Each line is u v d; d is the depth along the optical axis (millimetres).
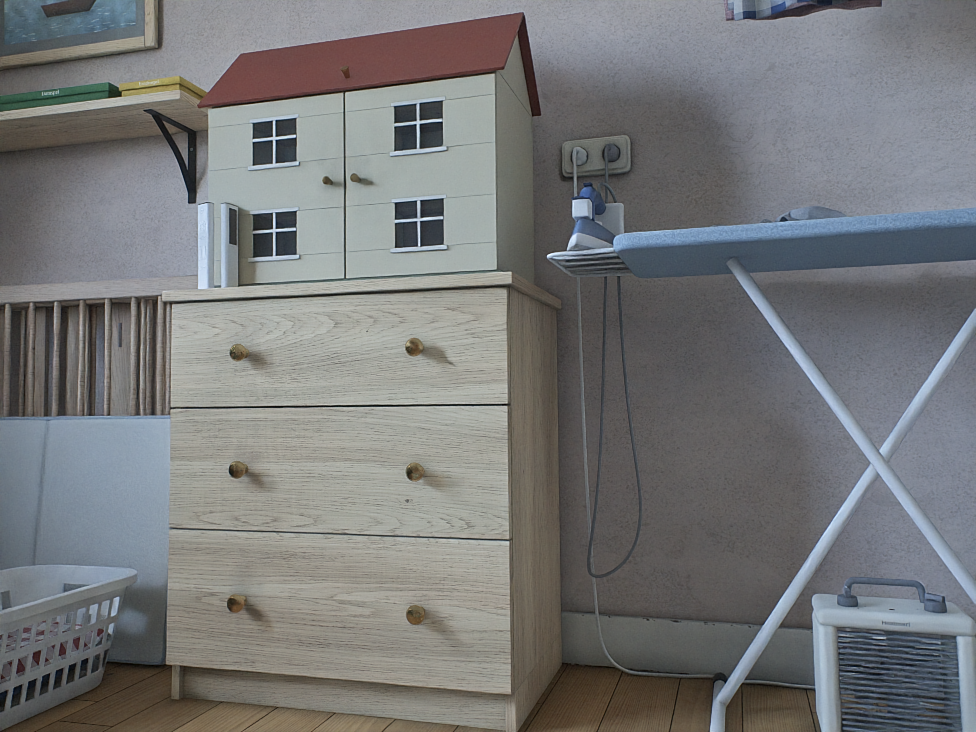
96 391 2252
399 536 1518
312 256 1664
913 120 1701
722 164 1804
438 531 1489
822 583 1708
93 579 1846
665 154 1841
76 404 2173
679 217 1825
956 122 1678
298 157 1684
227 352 1633
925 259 1569
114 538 1919
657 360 1824
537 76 1935
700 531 1781
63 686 1639
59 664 1621
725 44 1815
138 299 2072
